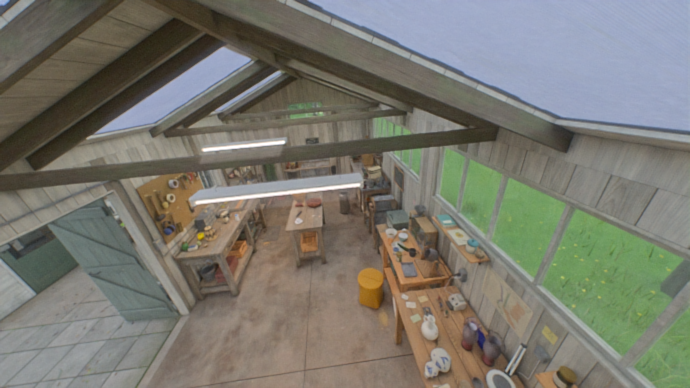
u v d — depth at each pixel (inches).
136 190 96.52
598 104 27.89
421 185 114.54
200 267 134.37
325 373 90.20
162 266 106.15
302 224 134.95
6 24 27.06
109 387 91.79
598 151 37.38
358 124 239.77
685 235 28.98
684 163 28.41
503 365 63.19
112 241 95.53
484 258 68.08
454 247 88.11
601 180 37.40
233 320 115.01
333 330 106.07
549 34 17.56
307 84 218.04
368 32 30.89
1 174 57.81
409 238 114.09
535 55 21.60
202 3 27.90
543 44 19.24
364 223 186.49
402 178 143.28
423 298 84.69
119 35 39.04
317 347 99.60
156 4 28.67
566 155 42.52
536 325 53.81
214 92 102.38
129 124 89.53
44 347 109.84
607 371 39.64
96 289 142.61
